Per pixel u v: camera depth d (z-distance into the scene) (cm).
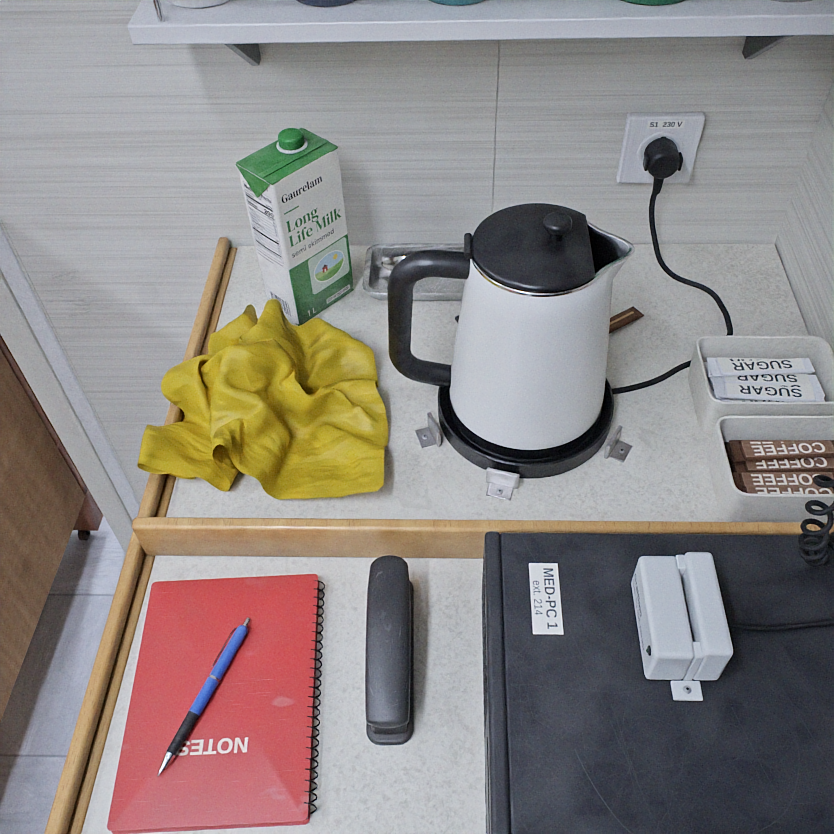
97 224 106.5
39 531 142.3
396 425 88.0
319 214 90.0
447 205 102.8
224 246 105.5
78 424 135.8
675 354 93.4
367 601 68.9
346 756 66.3
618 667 60.1
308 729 66.6
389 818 63.3
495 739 57.0
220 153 98.2
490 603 63.5
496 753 56.4
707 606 57.9
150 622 72.9
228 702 68.2
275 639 71.6
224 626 72.5
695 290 100.1
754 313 97.3
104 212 105.1
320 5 75.2
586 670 60.0
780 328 95.6
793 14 72.1
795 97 91.0
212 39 75.0
